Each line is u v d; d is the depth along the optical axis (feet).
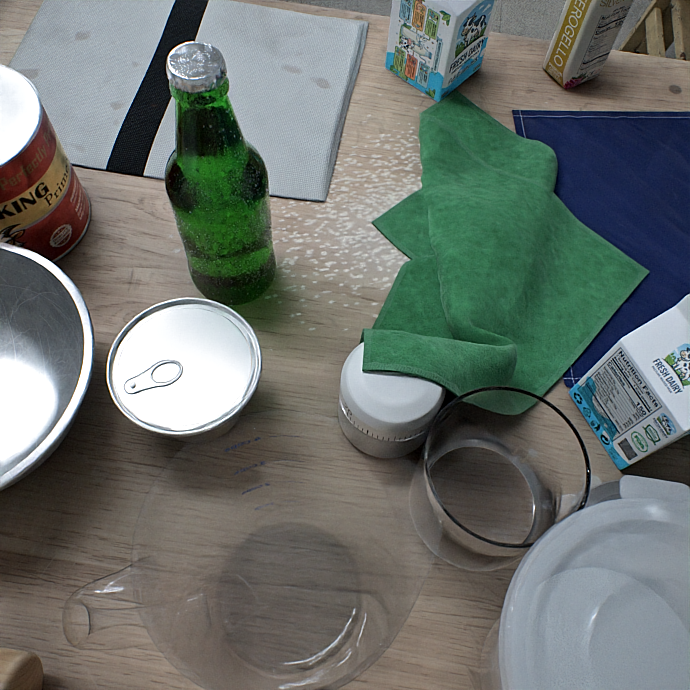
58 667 1.214
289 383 1.487
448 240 1.591
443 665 1.250
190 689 1.210
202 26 1.966
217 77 1.062
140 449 1.402
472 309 1.493
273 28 1.977
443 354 1.325
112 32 1.938
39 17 1.944
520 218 1.630
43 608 1.257
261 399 1.466
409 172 1.775
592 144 1.849
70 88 1.832
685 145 1.866
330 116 1.833
